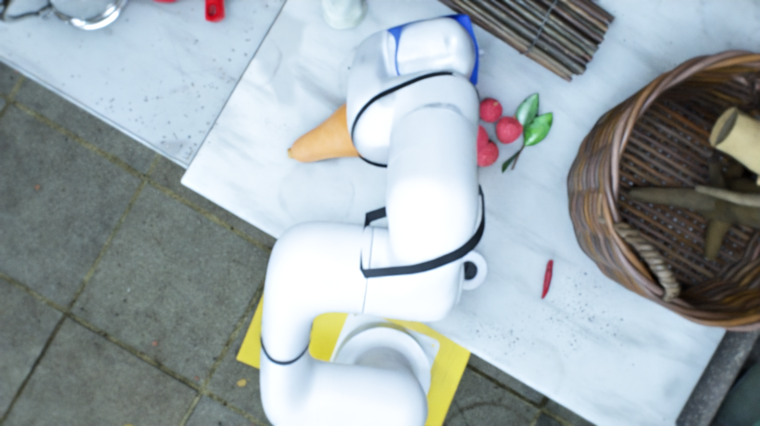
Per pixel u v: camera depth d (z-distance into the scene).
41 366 1.934
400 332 1.072
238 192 1.015
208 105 1.020
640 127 1.041
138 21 1.016
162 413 1.947
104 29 1.014
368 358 1.000
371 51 0.845
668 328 1.041
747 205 0.855
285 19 1.019
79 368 1.938
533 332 1.033
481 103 1.011
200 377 1.952
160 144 1.016
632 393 1.039
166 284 1.949
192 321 1.952
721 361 1.011
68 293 1.937
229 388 1.955
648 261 0.766
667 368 1.041
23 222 1.934
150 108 1.016
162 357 1.948
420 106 0.752
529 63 1.034
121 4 1.006
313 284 0.731
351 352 1.069
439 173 0.683
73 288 1.938
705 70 0.847
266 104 1.017
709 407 0.986
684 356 1.042
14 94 1.934
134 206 1.947
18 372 1.931
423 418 0.880
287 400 0.839
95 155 1.942
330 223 0.755
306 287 0.733
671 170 1.033
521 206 1.033
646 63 1.041
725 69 0.875
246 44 1.022
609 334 1.037
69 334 1.938
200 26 1.019
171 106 1.017
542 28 0.943
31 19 1.009
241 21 1.022
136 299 1.945
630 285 0.893
